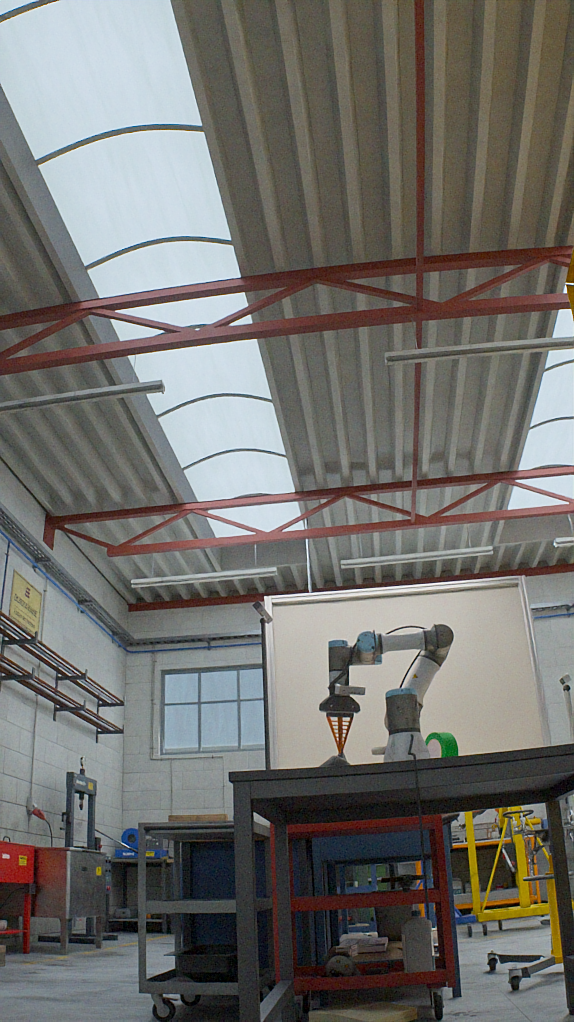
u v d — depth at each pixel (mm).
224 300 6067
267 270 5348
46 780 7434
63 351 5143
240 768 9632
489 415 7123
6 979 3839
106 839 8842
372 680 3051
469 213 4816
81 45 4030
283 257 5127
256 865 3631
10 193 4458
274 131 4286
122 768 9789
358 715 2991
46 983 3786
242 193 4707
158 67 4157
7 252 4964
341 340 6084
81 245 5316
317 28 3678
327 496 8022
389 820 2937
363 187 4698
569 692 2460
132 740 9973
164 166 4890
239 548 9959
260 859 3643
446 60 3821
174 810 9477
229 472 8623
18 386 6299
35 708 7425
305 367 6298
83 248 5347
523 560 10335
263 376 6891
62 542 8655
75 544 9075
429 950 2738
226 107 4115
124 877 9085
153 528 8108
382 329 5978
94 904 6117
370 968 3060
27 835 6815
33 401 4968
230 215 4727
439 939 3083
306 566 10153
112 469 7715
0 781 6469
